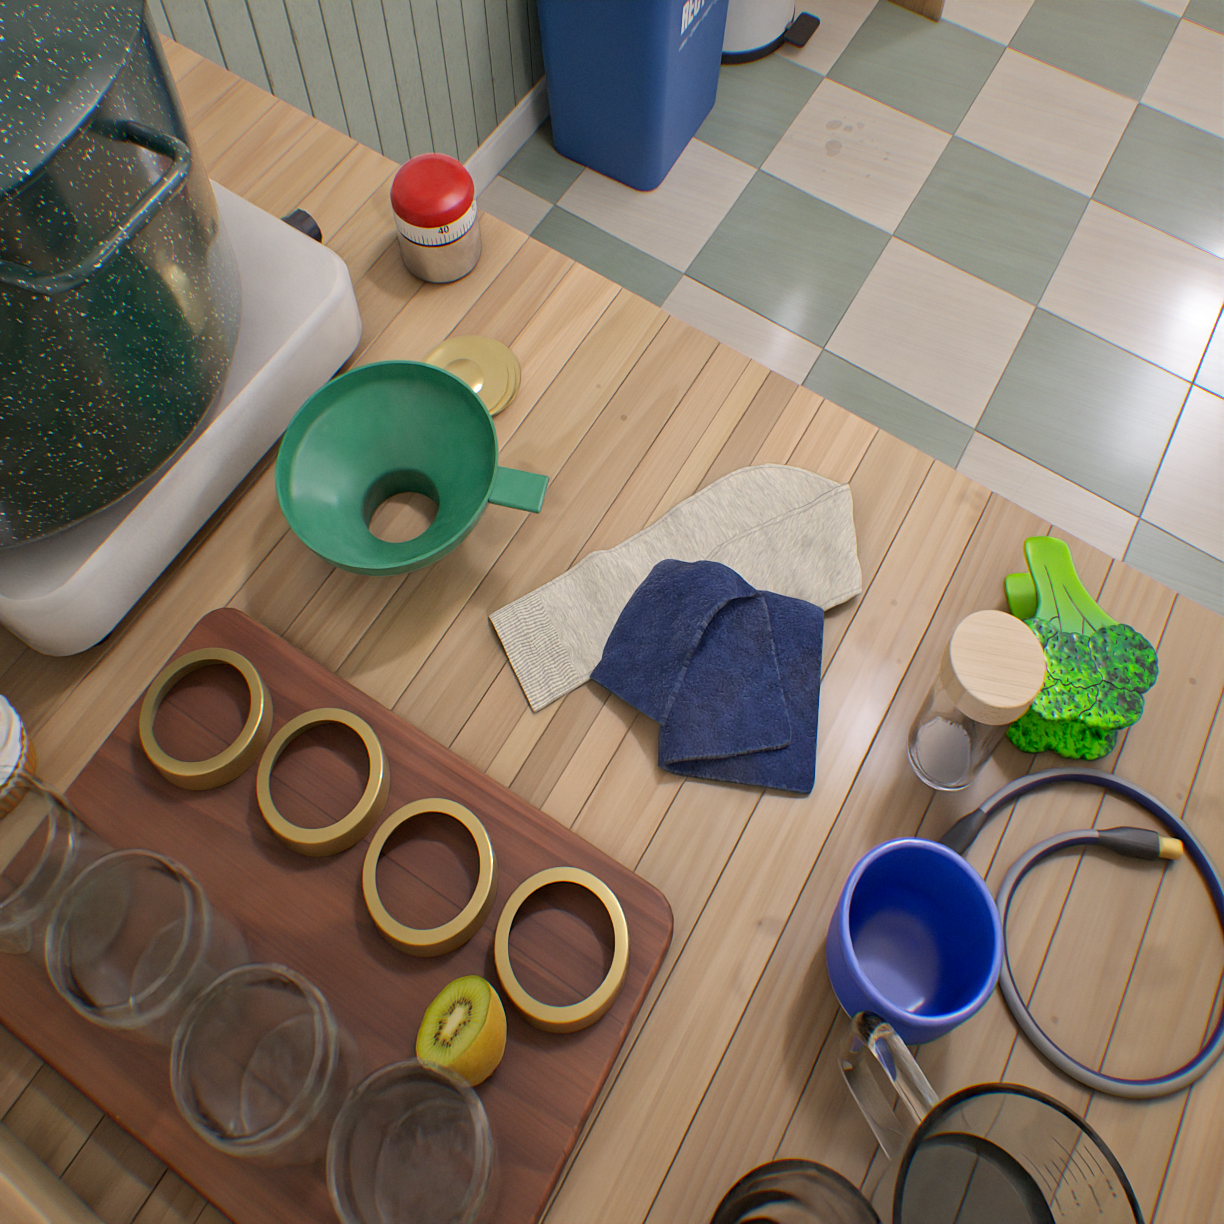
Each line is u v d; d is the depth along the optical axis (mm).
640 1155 540
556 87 2060
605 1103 551
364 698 632
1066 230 2112
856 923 584
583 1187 534
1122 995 578
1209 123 2258
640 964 565
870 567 697
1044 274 2058
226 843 592
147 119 524
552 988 559
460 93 1964
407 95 1834
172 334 579
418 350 775
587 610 678
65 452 557
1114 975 582
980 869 608
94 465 574
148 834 594
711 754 623
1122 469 1853
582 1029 550
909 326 1995
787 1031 568
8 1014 550
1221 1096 555
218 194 746
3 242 468
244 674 619
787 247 2083
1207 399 1924
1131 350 1974
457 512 668
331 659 663
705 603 635
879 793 628
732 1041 565
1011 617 557
